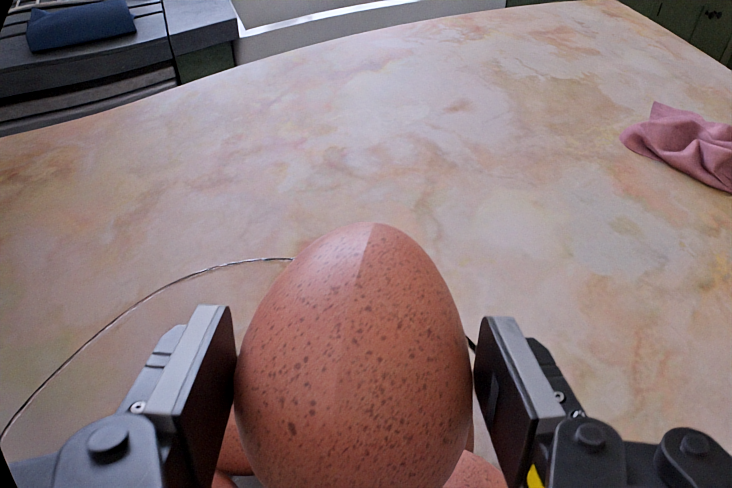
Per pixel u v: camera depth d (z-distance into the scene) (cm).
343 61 57.2
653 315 40.2
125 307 28.6
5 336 24.5
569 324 37.8
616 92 65.5
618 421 32.9
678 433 7.8
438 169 46.7
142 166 38.1
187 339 7.2
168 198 36.5
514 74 62.8
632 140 56.4
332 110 49.8
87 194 34.2
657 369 36.6
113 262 30.7
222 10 60.6
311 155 44.3
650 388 35.3
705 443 7.4
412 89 55.5
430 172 46.2
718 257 46.9
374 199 42.2
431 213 42.6
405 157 46.9
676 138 57.6
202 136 42.8
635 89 67.6
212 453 7.0
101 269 29.9
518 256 41.4
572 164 51.8
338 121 48.7
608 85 66.4
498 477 17.0
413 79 57.1
